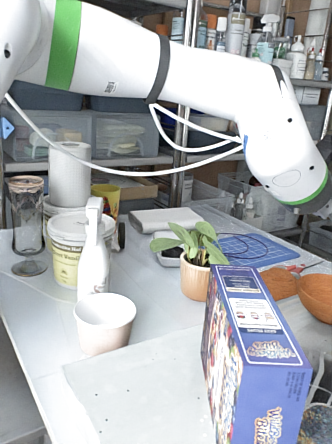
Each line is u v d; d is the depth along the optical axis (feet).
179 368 1.723
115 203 3.387
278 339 1.197
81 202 2.916
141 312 2.368
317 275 2.319
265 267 3.095
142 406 1.507
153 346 1.852
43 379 1.793
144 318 2.310
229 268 1.656
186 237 2.345
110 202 3.348
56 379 1.799
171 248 2.966
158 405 1.518
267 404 1.112
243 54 4.915
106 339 1.902
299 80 5.321
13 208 2.542
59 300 2.423
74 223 2.598
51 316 2.260
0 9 1.108
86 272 2.158
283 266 3.048
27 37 1.215
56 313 2.292
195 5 4.146
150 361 1.752
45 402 1.669
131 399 1.536
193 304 2.497
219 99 2.040
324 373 1.759
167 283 2.732
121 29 1.781
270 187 2.075
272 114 1.958
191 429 1.423
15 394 2.034
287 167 1.878
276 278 2.544
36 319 2.222
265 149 1.895
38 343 2.027
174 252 2.941
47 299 2.426
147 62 1.848
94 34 1.718
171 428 1.422
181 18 4.711
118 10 4.947
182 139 4.611
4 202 3.725
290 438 1.154
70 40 1.689
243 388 1.095
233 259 3.170
